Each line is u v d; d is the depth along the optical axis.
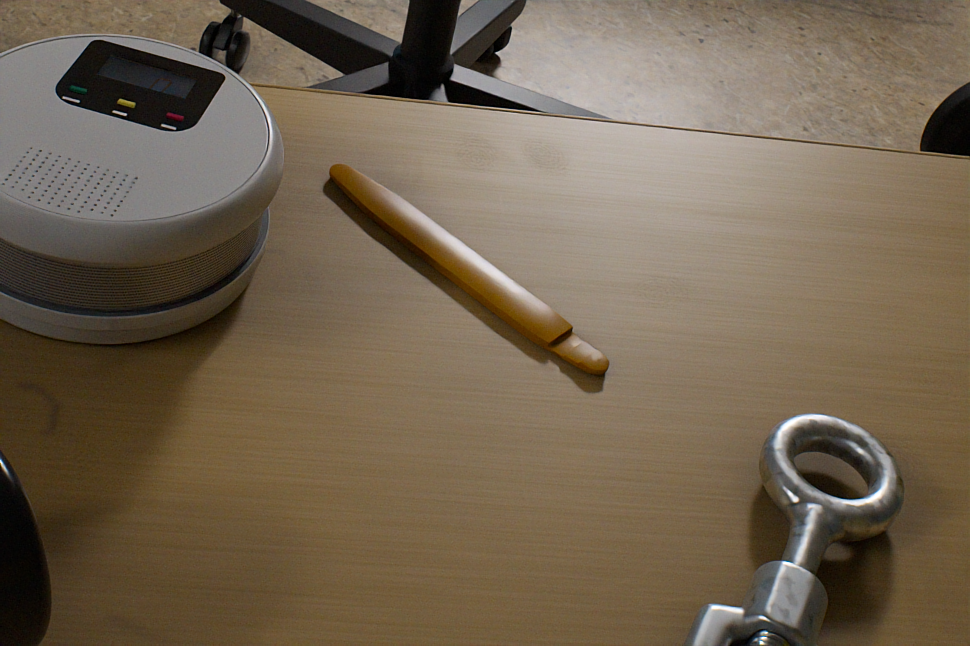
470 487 0.474
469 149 0.617
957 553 0.484
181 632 0.416
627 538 0.468
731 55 2.221
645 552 0.464
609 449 0.496
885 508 0.474
